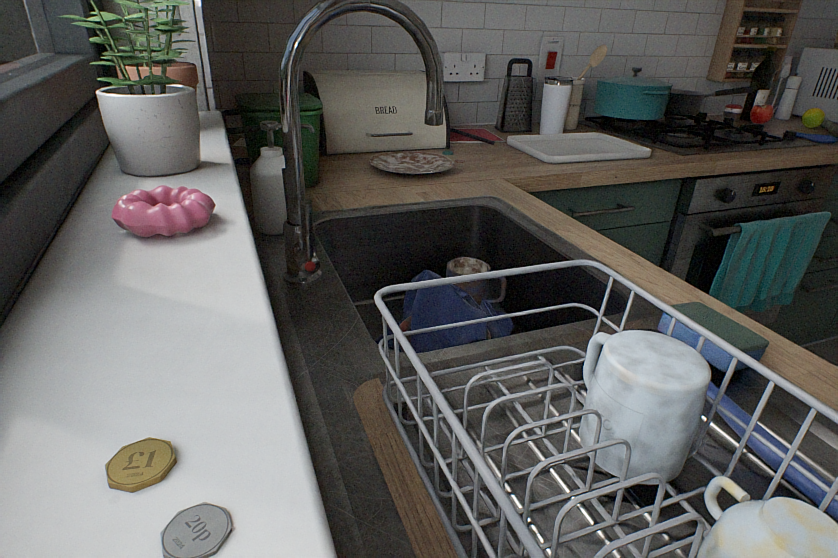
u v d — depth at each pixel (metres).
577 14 1.761
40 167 0.371
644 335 0.418
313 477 0.186
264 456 0.192
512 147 1.508
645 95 1.679
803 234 1.627
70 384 0.224
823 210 1.791
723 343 0.397
